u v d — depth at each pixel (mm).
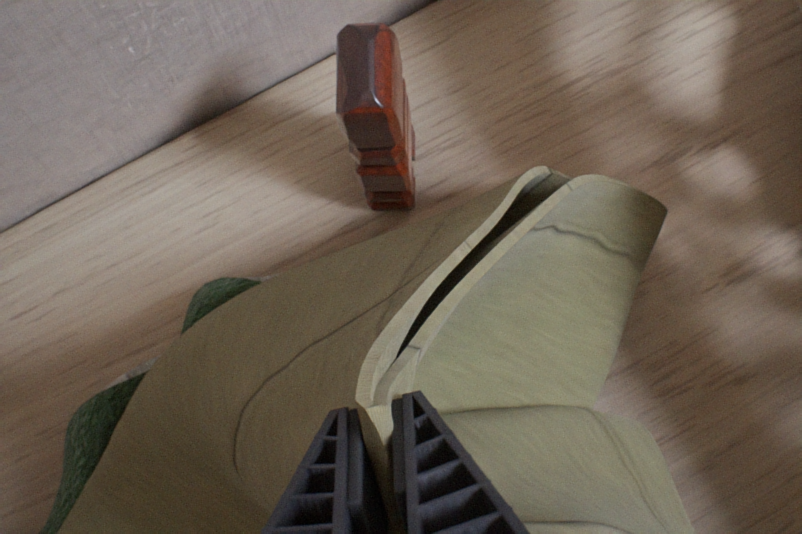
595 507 385
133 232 489
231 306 397
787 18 501
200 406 373
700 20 502
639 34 501
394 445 232
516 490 381
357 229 486
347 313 336
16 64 410
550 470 396
